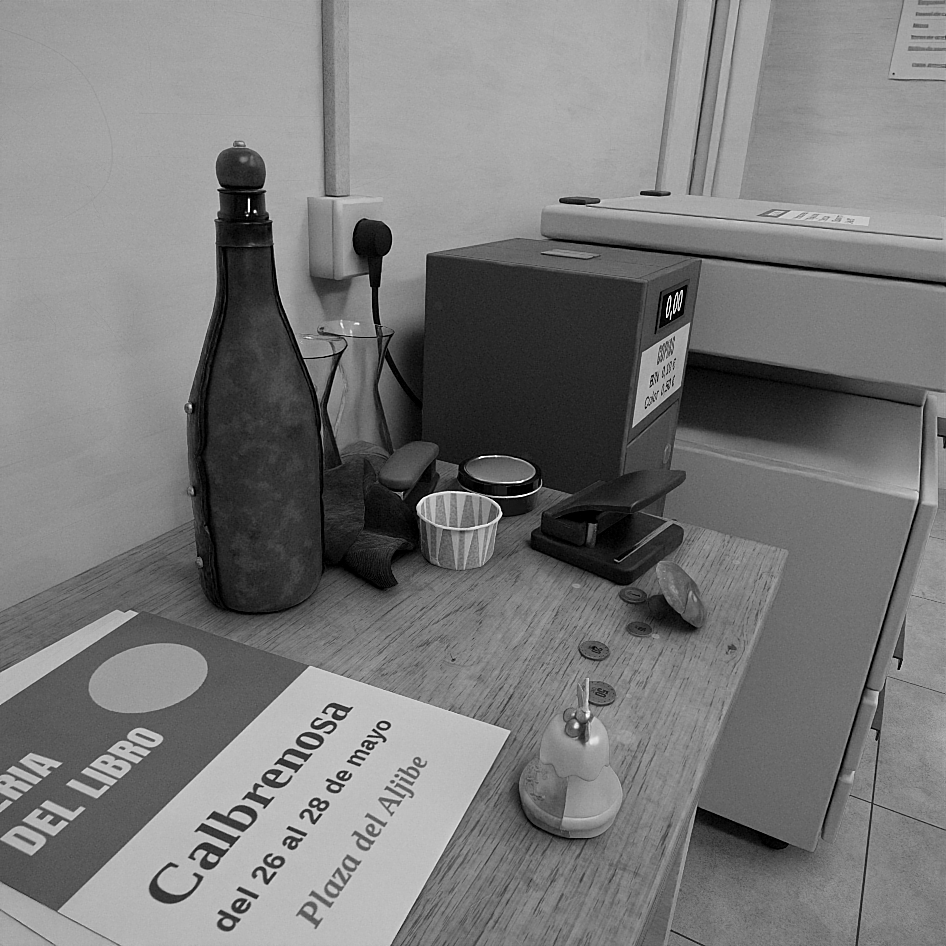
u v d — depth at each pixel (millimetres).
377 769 457
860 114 2485
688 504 1186
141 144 628
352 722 492
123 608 600
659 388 937
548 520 705
